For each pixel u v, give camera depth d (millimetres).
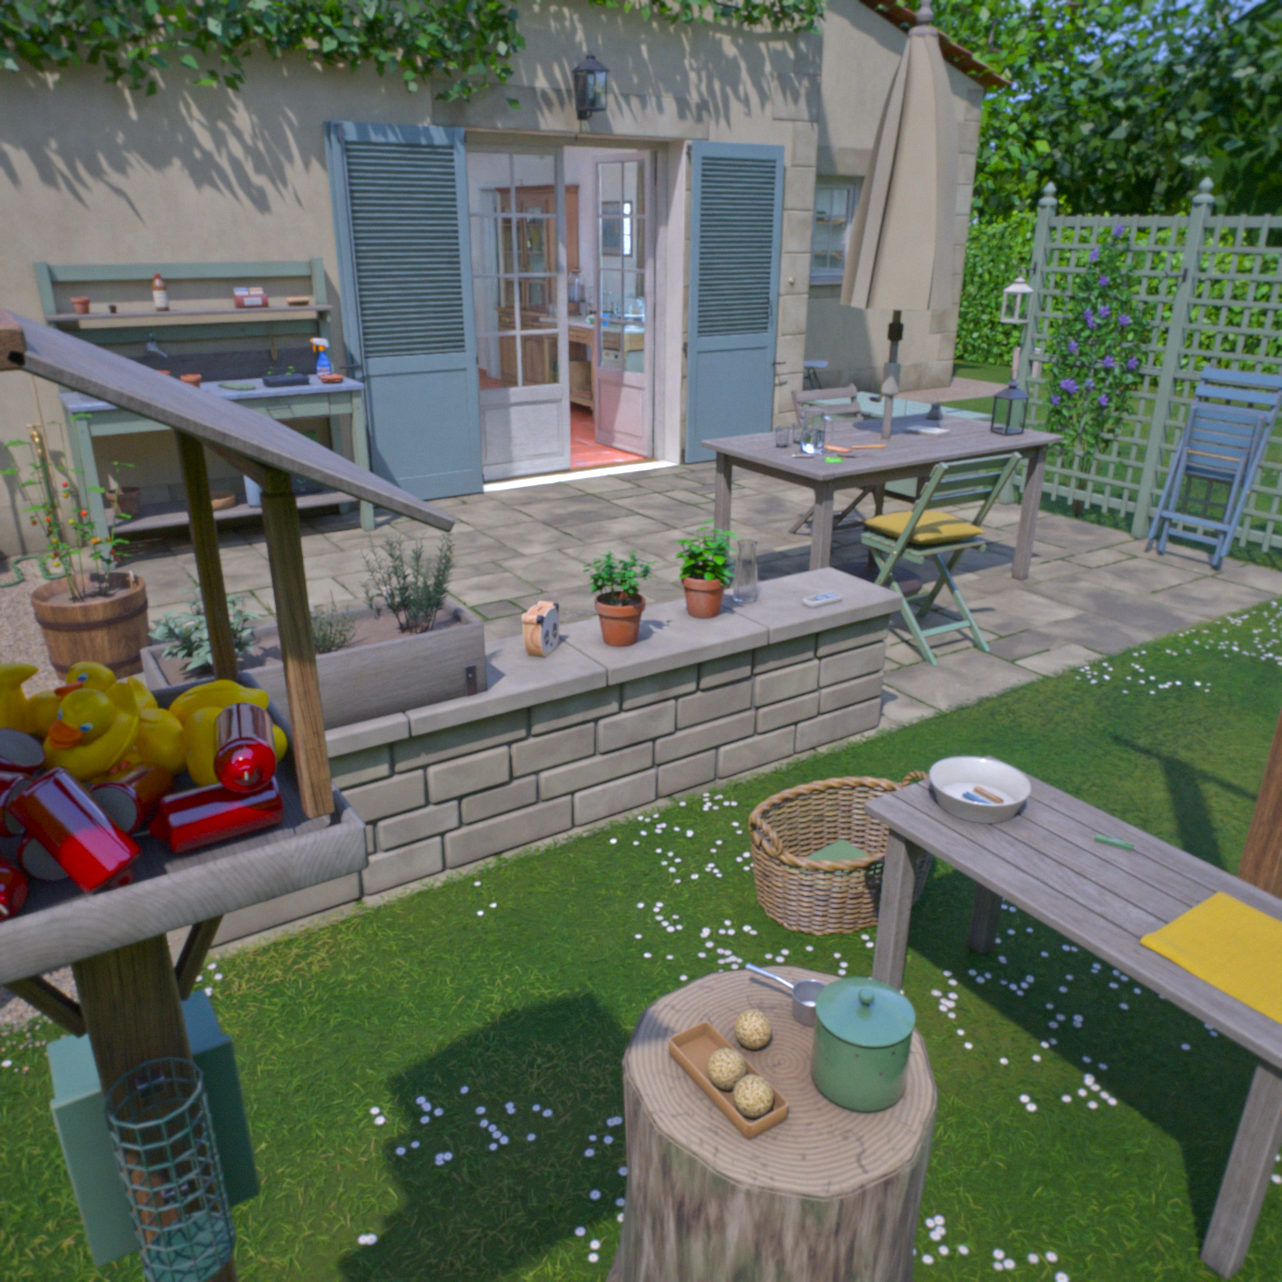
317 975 2539
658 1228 1546
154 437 5910
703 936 2679
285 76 5689
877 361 11130
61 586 4258
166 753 938
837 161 10009
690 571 3341
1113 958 1856
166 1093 1003
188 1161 1042
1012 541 6062
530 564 5618
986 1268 1837
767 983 1750
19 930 730
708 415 7910
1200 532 5806
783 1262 1414
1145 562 5690
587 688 2972
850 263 4825
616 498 6986
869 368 11096
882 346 11100
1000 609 4987
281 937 2675
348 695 2616
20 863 805
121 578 4340
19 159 5171
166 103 5431
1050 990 2497
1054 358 6341
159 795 877
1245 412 5369
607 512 6638
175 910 789
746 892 2855
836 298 10548
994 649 4514
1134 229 5770
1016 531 6263
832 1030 1469
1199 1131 2108
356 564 5607
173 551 5824
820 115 9741
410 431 6668
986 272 13482
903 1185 1422
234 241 5813
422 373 6589
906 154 4471
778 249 7764
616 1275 1768
